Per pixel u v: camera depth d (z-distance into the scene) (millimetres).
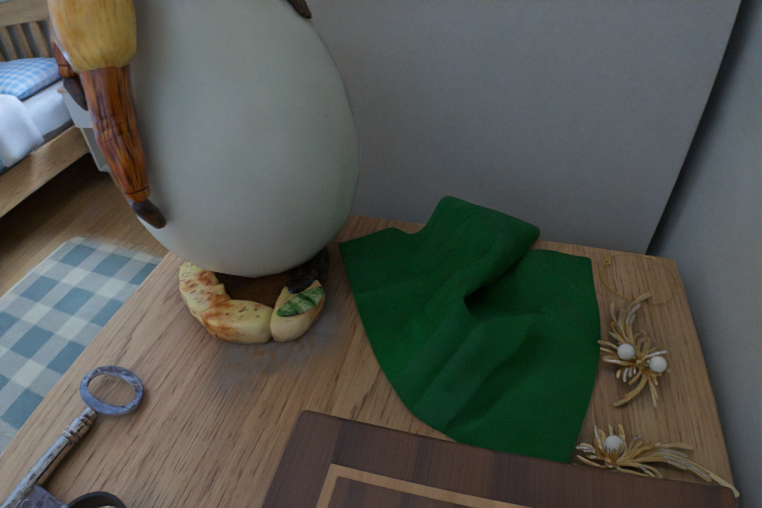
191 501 253
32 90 1813
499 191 482
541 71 390
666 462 250
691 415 281
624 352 299
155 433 287
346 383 313
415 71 421
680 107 375
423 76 422
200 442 282
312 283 360
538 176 459
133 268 1714
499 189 481
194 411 299
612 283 376
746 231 315
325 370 321
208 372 323
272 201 276
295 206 287
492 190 484
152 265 1726
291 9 273
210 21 238
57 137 1858
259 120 255
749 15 325
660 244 491
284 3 268
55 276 1695
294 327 335
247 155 257
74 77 250
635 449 252
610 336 334
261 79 251
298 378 317
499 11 367
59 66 242
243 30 244
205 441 283
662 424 278
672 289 368
